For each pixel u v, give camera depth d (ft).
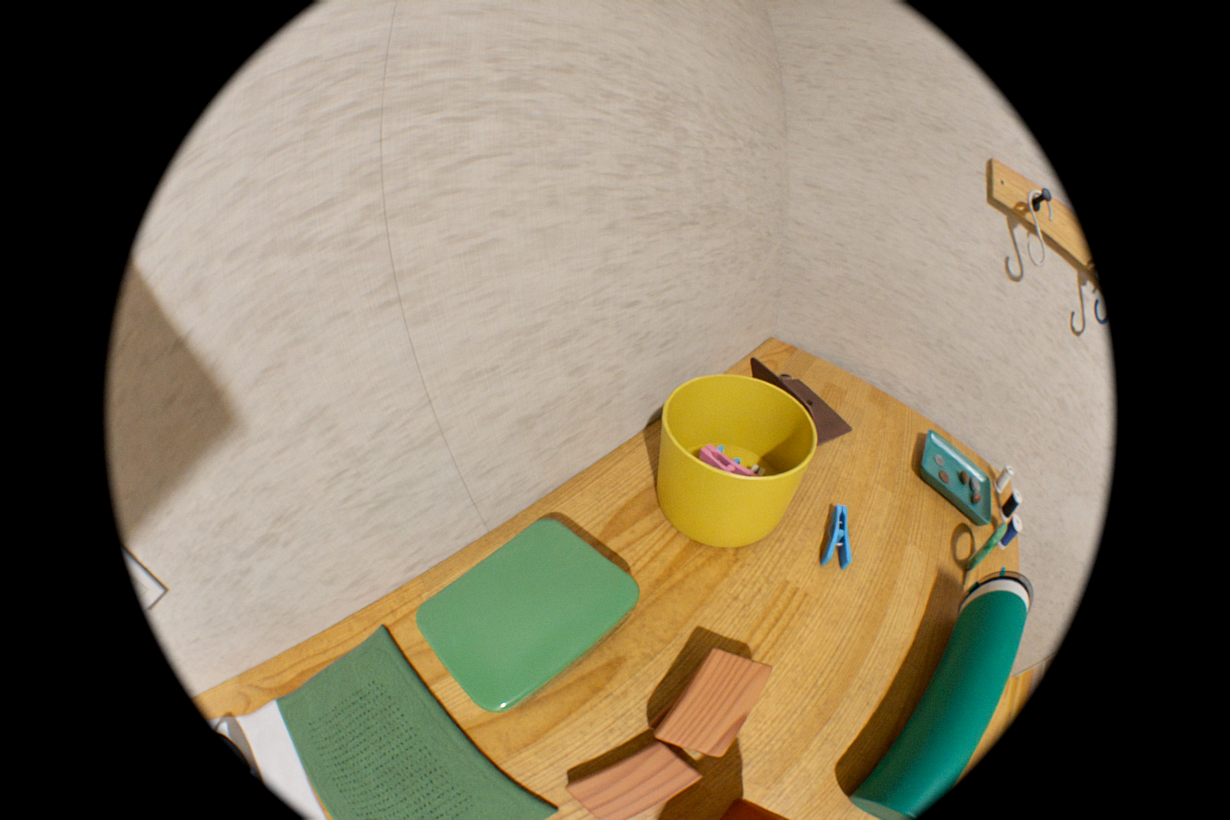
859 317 1.386
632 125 0.614
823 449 1.089
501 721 0.459
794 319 1.721
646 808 0.248
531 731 0.447
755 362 1.242
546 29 0.305
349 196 0.322
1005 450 0.735
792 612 0.645
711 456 0.956
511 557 0.674
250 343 0.282
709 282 1.142
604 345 0.920
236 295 0.223
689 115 0.695
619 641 0.647
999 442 0.774
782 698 0.460
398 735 0.343
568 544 0.703
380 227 0.399
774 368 1.539
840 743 0.288
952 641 0.292
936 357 1.065
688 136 0.741
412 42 0.177
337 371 0.452
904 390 1.309
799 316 1.686
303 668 0.383
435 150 0.385
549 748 0.413
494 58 0.311
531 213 0.595
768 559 0.784
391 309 0.490
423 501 0.706
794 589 0.696
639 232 0.816
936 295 0.933
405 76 0.233
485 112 0.394
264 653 0.321
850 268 1.296
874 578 0.649
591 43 0.386
